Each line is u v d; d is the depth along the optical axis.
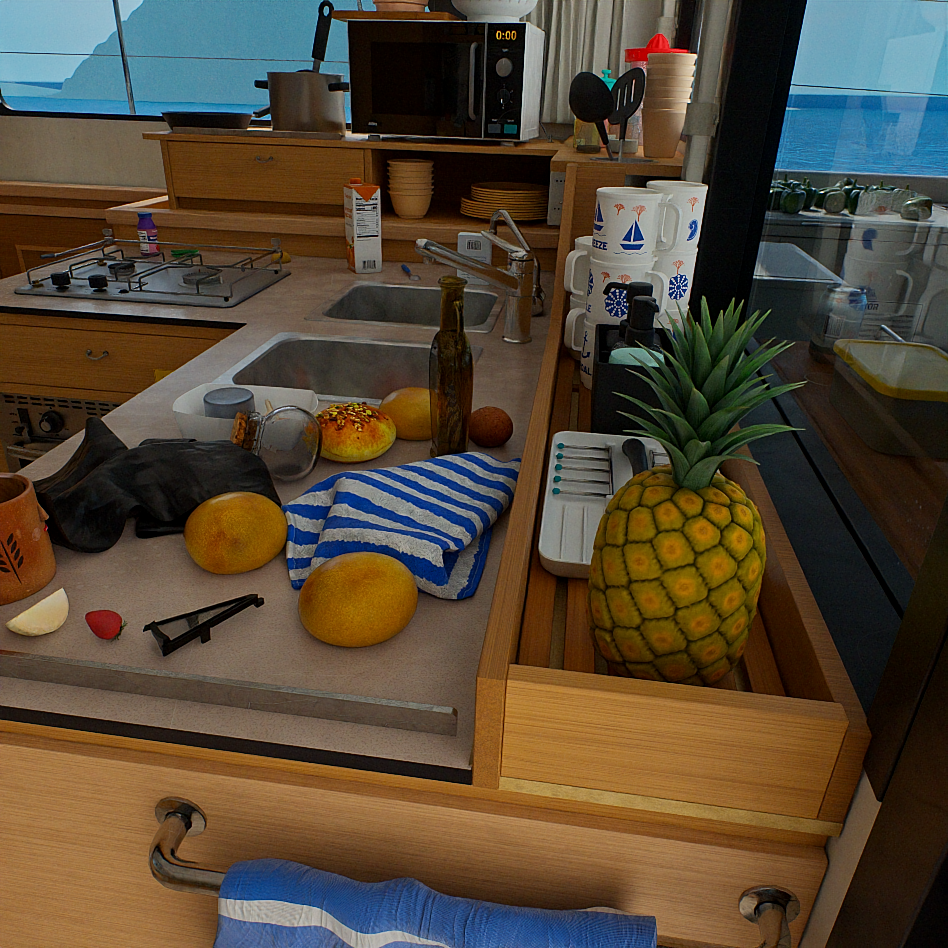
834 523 0.685
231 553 0.661
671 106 1.423
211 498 0.705
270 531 0.681
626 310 1.028
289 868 0.512
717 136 1.172
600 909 0.495
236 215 1.964
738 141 1.154
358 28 1.809
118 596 0.647
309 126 1.976
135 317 1.437
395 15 1.797
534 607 0.629
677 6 2.056
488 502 0.761
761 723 0.443
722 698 0.448
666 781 0.475
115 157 2.501
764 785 0.464
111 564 0.690
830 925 0.480
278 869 0.509
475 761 0.487
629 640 0.508
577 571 0.657
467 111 1.838
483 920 0.483
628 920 0.484
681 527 0.475
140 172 2.511
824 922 0.489
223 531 0.663
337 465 0.886
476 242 1.711
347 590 0.582
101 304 1.499
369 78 1.853
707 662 0.503
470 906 0.489
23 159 2.549
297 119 1.967
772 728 0.444
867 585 0.598
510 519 0.626
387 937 0.495
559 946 0.475
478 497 0.768
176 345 1.467
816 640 0.512
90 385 1.535
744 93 1.125
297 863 0.524
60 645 0.589
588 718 0.461
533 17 2.100
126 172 2.518
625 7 2.049
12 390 1.567
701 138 1.201
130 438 0.936
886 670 0.425
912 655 0.397
